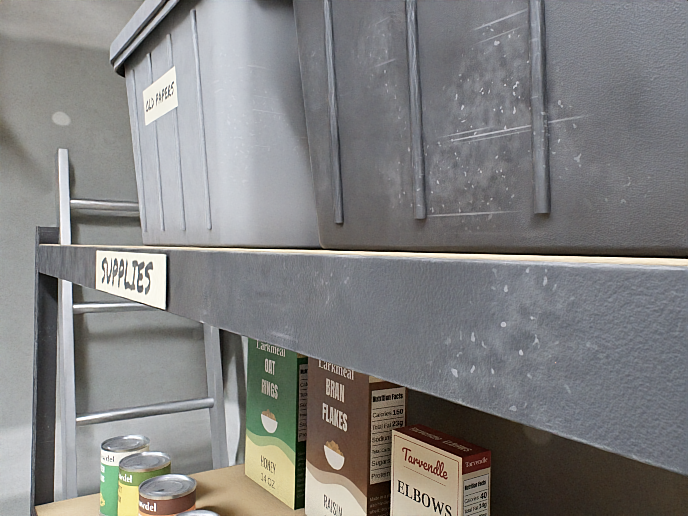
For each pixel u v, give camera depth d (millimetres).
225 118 646
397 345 209
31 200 1592
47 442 1023
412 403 1134
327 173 476
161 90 788
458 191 362
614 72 276
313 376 975
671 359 131
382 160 419
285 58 659
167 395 1804
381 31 408
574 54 292
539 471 893
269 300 291
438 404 1075
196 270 375
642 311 136
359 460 848
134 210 1670
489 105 337
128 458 937
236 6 627
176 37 739
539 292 159
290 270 274
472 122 349
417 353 200
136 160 946
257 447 1121
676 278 130
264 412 1100
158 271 429
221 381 1671
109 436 1714
